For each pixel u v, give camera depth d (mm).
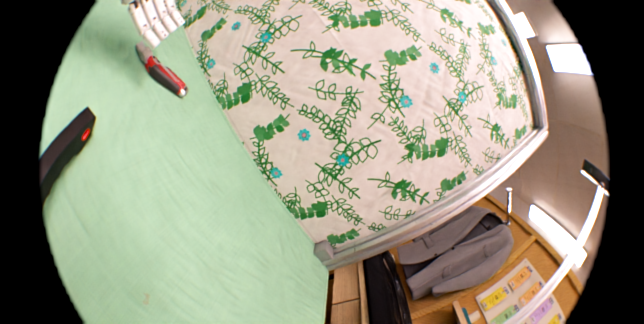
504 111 269
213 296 139
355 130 331
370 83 297
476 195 317
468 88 271
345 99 312
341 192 377
